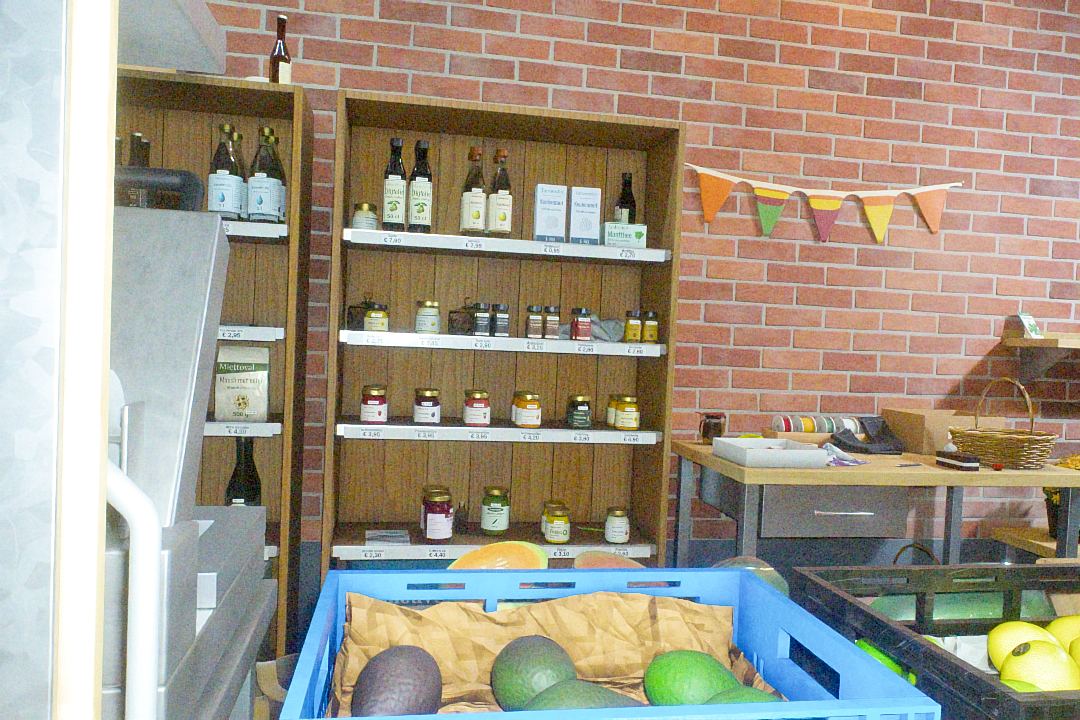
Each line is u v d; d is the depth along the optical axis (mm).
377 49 2545
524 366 2645
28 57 375
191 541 640
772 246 2812
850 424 2757
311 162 2466
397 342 2260
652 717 472
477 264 2603
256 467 2506
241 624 898
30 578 385
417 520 2603
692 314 2772
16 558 383
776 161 2801
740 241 2790
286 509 2229
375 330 2271
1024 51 2961
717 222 2774
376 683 613
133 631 421
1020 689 658
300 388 2395
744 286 2800
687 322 2771
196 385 701
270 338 2198
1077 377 3057
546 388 2661
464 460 2622
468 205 2309
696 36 2732
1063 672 692
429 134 2558
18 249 378
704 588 777
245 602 897
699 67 2738
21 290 379
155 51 597
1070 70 2997
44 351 382
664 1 2705
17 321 379
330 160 2536
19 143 376
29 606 385
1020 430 2576
